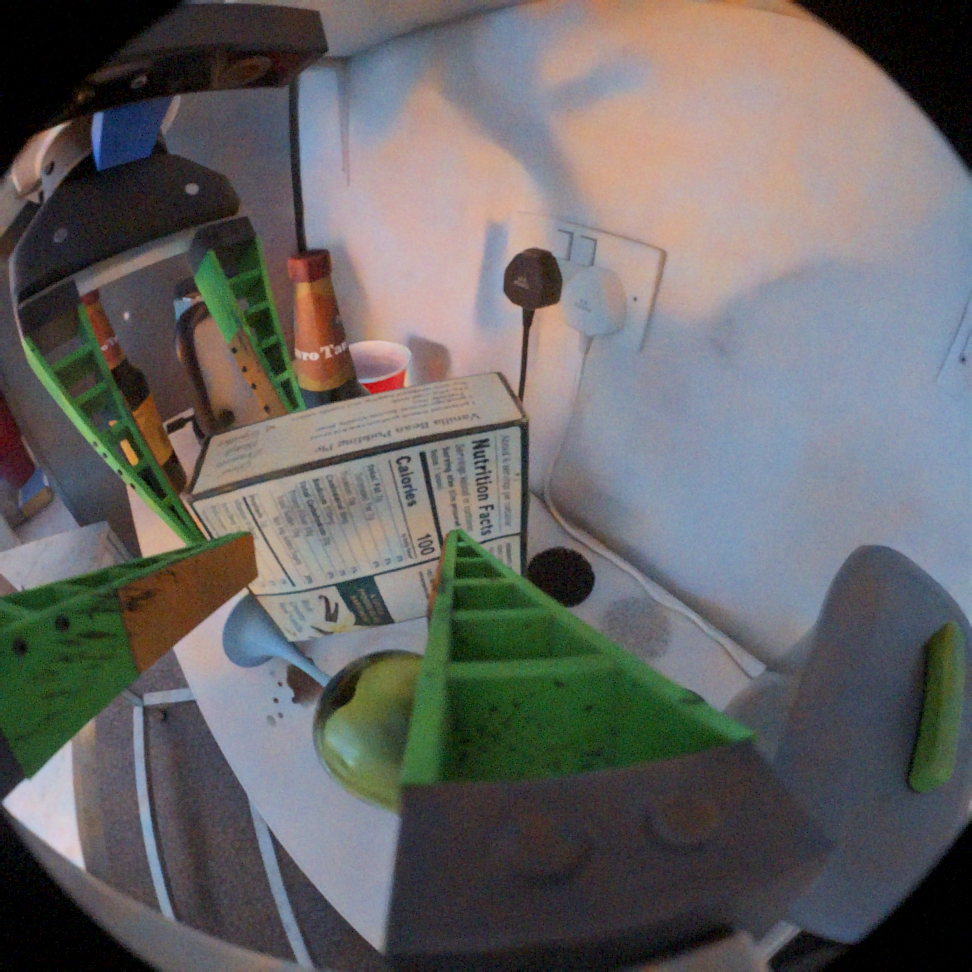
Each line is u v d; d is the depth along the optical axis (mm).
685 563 385
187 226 115
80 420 87
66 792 213
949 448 156
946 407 149
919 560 197
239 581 102
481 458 128
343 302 621
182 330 336
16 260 56
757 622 345
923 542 191
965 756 50
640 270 270
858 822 51
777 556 302
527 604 61
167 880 510
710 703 309
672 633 359
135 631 58
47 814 177
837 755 66
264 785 242
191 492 111
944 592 99
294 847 212
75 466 482
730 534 331
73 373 89
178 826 704
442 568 76
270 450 121
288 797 239
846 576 110
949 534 171
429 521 139
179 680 1026
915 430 174
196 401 382
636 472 381
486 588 67
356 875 205
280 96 395
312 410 134
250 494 113
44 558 421
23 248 57
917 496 187
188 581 78
